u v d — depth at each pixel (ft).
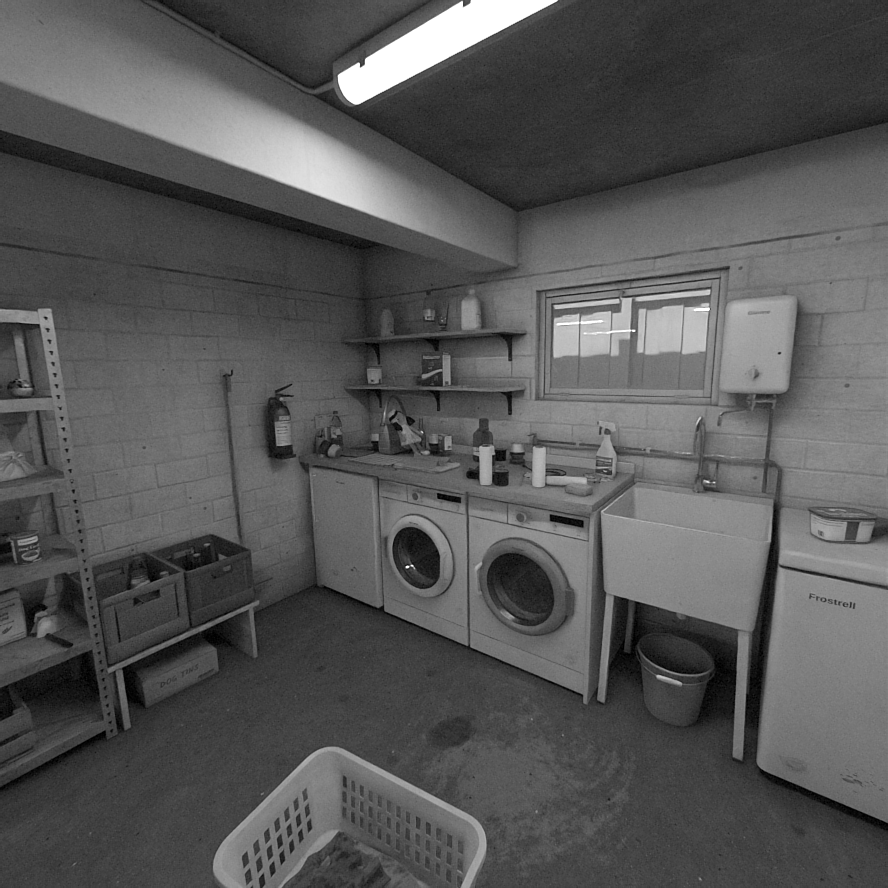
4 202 5.593
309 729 5.969
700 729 5.867
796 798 4.917
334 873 4.063
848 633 4.473
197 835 4.625
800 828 4.600
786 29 3.716
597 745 5.645
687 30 3.709
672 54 3.993
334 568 9.339
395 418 9.138
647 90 4.511
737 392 5.904
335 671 7.109
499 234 7.521
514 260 8.000
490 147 5.627
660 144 5.620
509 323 8.384
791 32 3.750
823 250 5.671
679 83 4.407
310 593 9.609
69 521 6.382
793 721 4.860
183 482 7.579
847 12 3.545
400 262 9.703
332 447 8.981
